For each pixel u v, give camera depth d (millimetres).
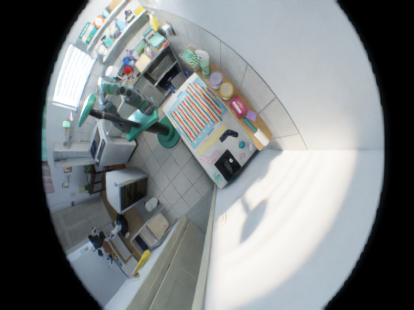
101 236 1010
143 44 981
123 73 1053
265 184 573
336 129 179
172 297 477
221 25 342
